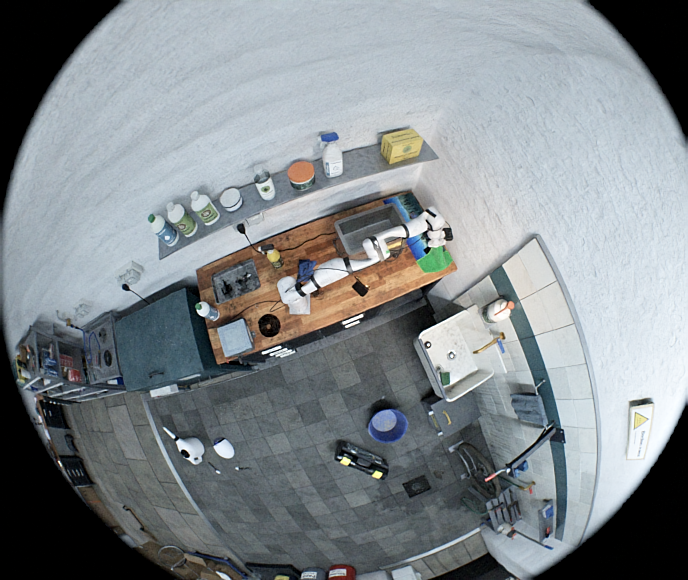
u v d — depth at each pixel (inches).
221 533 49.40
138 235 39.03
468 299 62.33
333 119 37.31
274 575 36.95
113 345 47.39
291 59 17.26
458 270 64.85
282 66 18.18
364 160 45.56
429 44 19.60
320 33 13.63
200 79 13.77
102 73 3.88
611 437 17.45
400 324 88.26
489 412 65.63
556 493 28.38
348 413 77.17
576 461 25.01
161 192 33.45
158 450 63.67
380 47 19.21
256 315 55.56
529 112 25.13
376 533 56.94
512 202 37.92
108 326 52.73
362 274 59.55
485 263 52.58
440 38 17.64
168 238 36.58
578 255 27.02
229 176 40.58
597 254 23.25
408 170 61.46
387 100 36.33
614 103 10.34
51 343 30.89
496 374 57.67
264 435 72.72
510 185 36.71
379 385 80.82
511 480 54.38
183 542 38.11
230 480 63.72
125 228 34.75
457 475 67.15
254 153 37.72
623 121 10.53
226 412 74.66
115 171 19.64
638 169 11.56
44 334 26.73
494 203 42.61
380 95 34.42
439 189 59.13
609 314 22.31
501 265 45.44
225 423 73.03
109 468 48.13
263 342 53.51
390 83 30.71
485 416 68.93
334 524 58.88
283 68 18.80
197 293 71.89
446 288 74.94
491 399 62.93
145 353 47.36
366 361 83.65
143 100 11.06
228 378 79.74
